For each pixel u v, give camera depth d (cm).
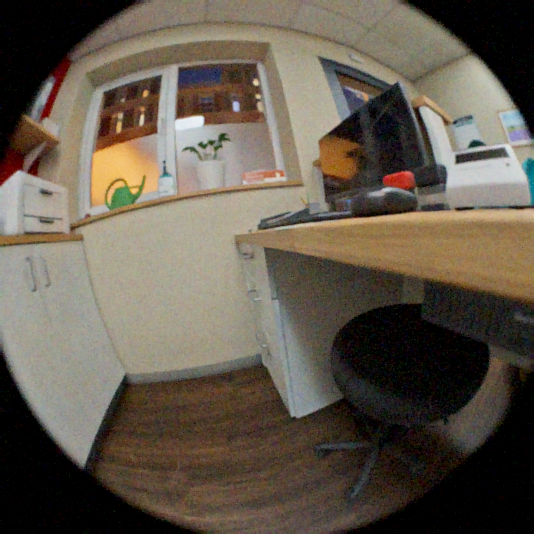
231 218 88.1
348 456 35.7
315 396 57.8
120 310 75.0
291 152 100.9
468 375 12.9
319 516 15.1
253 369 94.8
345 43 94.0
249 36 75.8
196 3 40.9
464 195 9.6
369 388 19.6
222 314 90.8
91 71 46.8
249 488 28.2
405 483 16.5
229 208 87.3
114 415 50.1
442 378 15.3
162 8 34.6
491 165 7.4
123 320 75.7
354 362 25.5
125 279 75.2
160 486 22.4
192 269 84.9
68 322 44.6
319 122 96.5
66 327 42.5
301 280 51.0
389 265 9.1
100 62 46.4
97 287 70.3
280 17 68.0
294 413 56.3
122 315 75.4
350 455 35.9
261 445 46.8
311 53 90.0
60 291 44.0
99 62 46.0
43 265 35.8
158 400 68.3
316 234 16.4
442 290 9.7
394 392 17.2
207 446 45.5
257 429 54.8
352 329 35.1
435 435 28.0
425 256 6.8
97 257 69.5
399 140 39.5
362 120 50.6
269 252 47.9
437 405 12.3
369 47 92.6
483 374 11.6
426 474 15.5
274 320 50.6
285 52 84.8
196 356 88.4
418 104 31.8
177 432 50.5
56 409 18.6
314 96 94.0
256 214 91.3
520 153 45.4
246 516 16.9
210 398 73.3
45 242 38.4
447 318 9.2
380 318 36.3
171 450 40.5
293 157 100.1
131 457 30.7
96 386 46.6
